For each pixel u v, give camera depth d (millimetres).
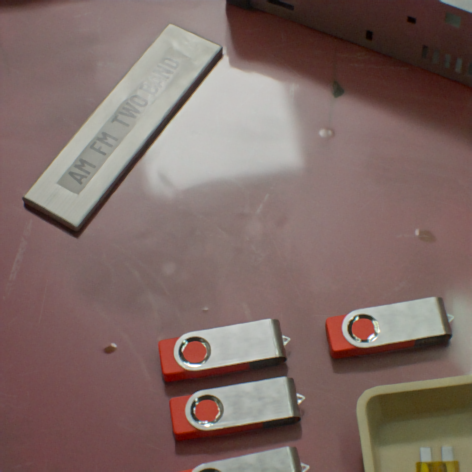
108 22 605
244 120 567
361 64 583
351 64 583
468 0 529
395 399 468
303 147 557
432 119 563
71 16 609
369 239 529
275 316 511
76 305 518
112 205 545
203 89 578
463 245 525
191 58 583
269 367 498
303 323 509
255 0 598
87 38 600
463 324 504
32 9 613
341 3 567
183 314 514
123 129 561
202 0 610
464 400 474
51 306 518
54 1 616
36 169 558
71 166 551
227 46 593
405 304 500
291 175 549
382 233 530
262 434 482
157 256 530
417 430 477
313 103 571
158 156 558
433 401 472
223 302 516
